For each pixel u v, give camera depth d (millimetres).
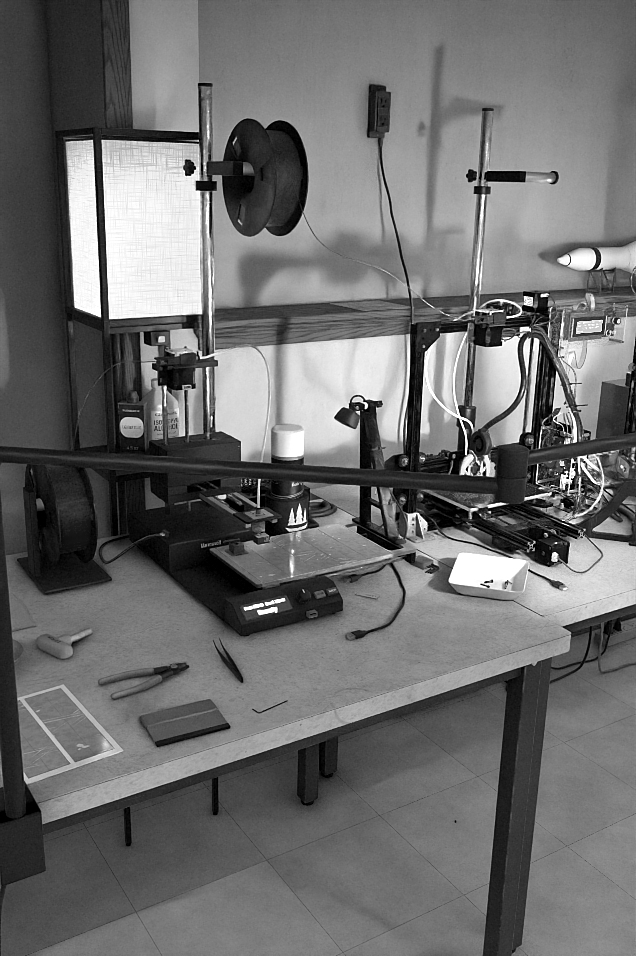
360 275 2530
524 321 1943
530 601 1641
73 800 1114
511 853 1649
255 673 1382
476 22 2513
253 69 2221
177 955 1838
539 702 1693
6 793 1042
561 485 2072
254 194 1675
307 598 1528
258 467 894
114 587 1658
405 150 2501
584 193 2880
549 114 2727
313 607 1540
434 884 2039
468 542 1896
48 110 2194
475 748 2532
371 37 2361
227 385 2234
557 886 2042
